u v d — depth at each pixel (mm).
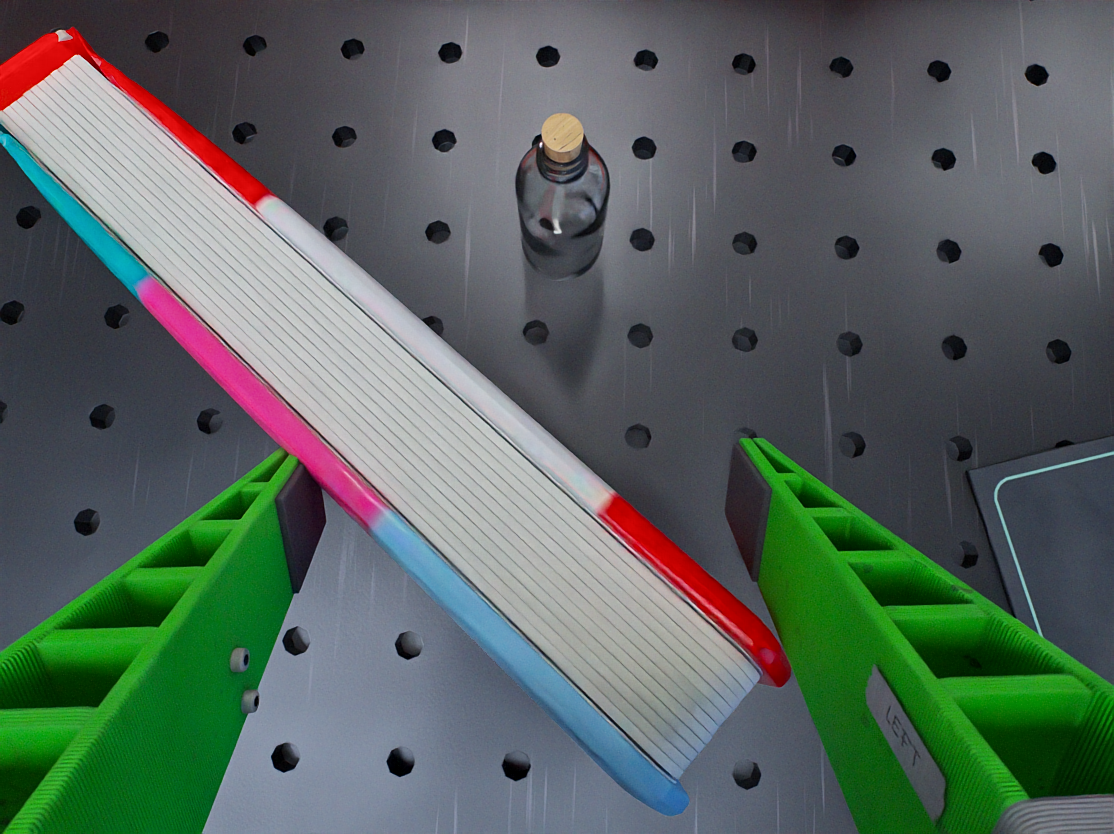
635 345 363
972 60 377
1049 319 354
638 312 353
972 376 349
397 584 331
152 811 64
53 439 341
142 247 119
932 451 343
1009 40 379
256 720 321
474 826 314
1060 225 362
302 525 104
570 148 258
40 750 58
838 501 94
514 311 353
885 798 68
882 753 69
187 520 88
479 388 106
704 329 352
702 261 358
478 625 96
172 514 335
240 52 375
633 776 90
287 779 317
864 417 345
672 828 314
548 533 102
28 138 126
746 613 96
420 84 373
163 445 341
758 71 375
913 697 63
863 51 377
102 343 349
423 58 375
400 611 329
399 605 329
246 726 320
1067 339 352
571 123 259
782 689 324
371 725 321
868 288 356
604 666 97
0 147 365
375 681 324
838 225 361
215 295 116
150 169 123
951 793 58
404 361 111
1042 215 363
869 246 360
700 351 350
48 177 120
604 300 354
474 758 319
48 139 126
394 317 110
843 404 346
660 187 364
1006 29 380
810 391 347
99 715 58
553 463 102
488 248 358
